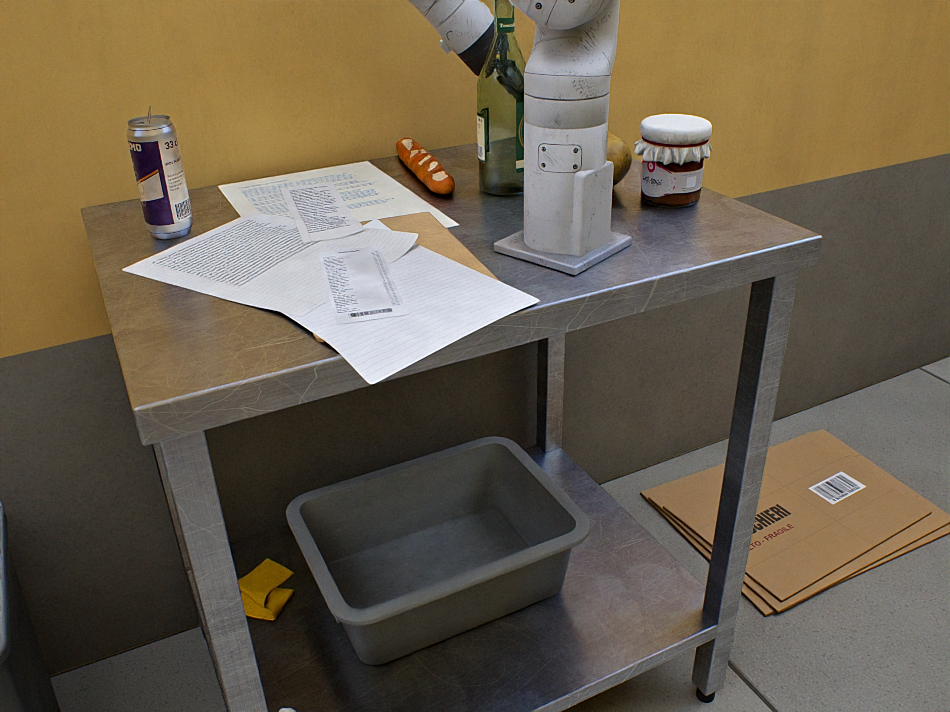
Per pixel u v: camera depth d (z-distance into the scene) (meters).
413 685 1.231
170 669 1.511
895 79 1.844
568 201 0.915
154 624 1.558
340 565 1.451
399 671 1.254
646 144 1.087
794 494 1.866
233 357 0.777
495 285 0.892
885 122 1.888
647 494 1.907
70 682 1.487
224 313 0.859
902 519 1.781
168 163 1.005
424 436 1.662
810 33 1.674
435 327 0.815
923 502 1.839
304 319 0.833
